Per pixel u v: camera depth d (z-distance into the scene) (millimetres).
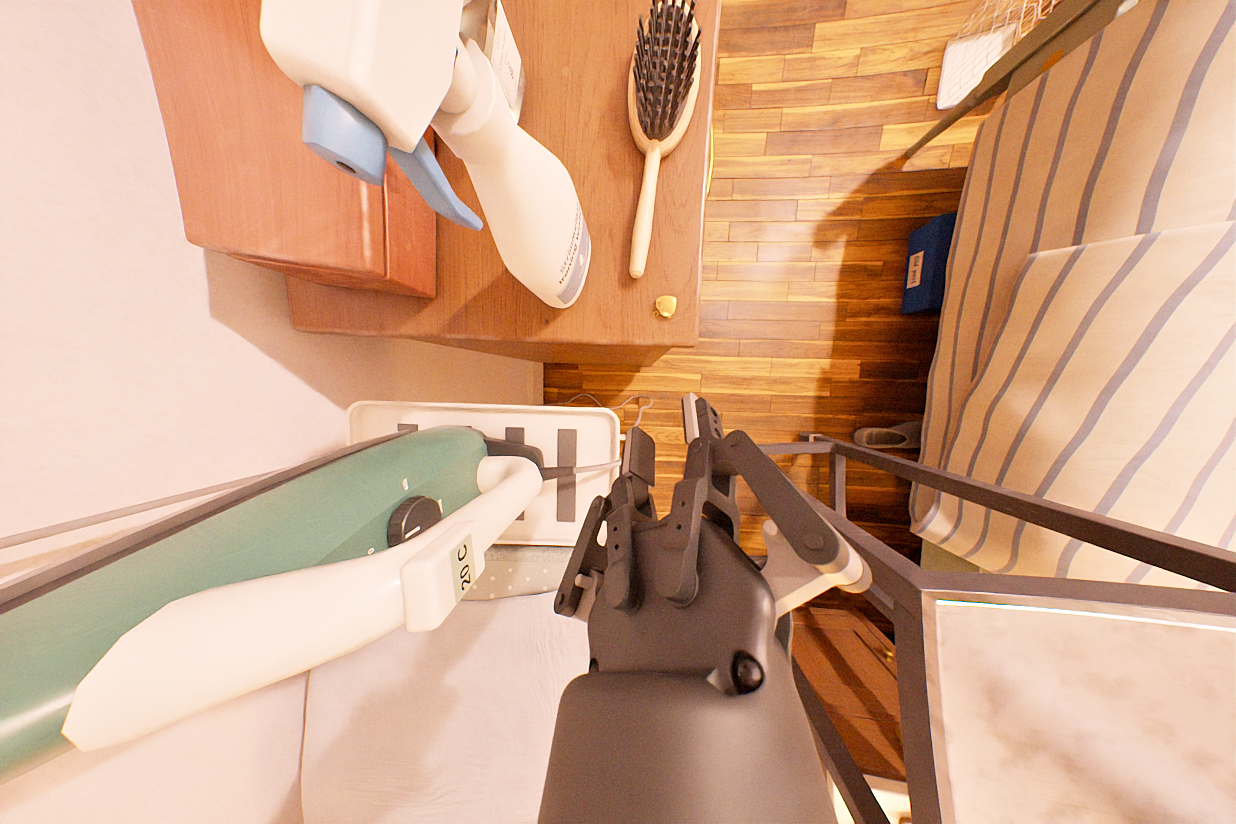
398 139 100
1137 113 654
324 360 385
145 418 268
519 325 321
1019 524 720
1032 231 739
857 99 1087
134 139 270
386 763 356
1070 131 712
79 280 246
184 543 149
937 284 1037
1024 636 320
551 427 333
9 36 239
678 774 64
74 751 265
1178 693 321
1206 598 351
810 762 74
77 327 245
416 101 101
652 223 308
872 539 428
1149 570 632
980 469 773
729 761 66
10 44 239
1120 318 630
